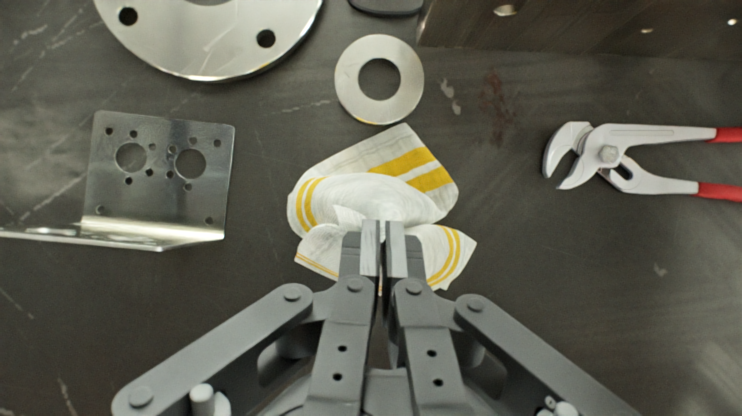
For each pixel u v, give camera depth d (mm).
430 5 309
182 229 372
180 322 374
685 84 390
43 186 371
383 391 125
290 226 378
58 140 372
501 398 145
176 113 375
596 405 125
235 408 138
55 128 372
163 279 374
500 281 384
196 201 373
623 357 387
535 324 384
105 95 373
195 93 376
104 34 374
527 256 384
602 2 296
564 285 385
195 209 373
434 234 278
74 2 373
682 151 389
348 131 380
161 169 372
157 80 375
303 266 378
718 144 390
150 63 357
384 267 181
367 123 371
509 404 143
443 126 383
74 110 373
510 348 139
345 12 380
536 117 385
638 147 388
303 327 150
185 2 357
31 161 371
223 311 376
